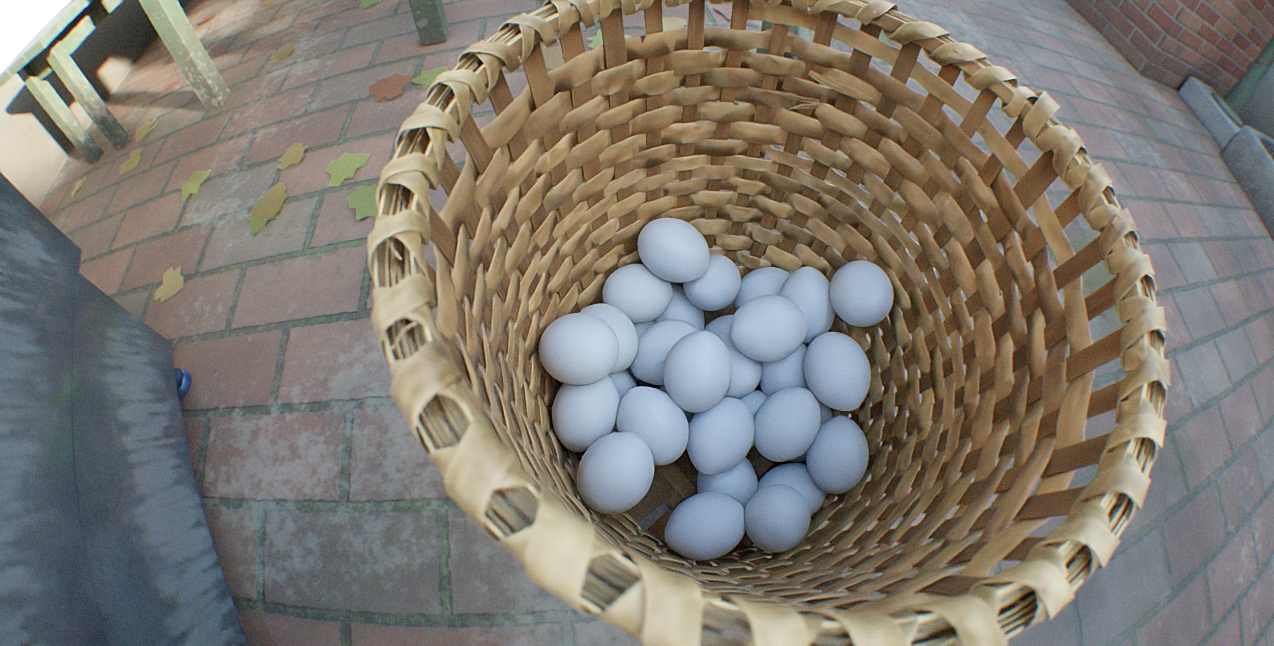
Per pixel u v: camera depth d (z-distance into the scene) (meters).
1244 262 0.703
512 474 0.140
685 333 0.479
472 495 0.134
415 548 0.479
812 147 0.419
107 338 0.387
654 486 0.516
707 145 0.441
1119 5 1.133
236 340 0.599
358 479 0.514
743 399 0.491
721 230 0.536
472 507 0.134
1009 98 0.251
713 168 0.464
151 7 0.614
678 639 0.115
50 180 0.855
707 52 0.351
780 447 0.431
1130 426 0.139
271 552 0.463
